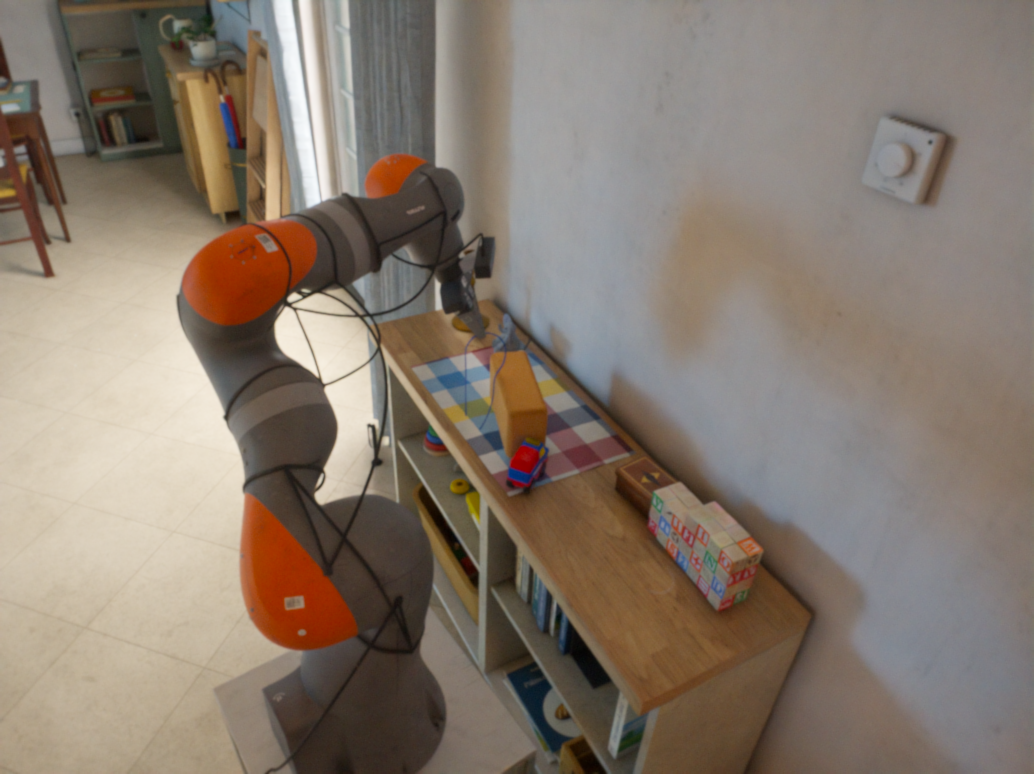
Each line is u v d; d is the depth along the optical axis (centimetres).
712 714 125.2
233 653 205.7
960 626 99.4
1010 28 75.5
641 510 140.2
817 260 105.6
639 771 124.7
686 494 132.0
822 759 131.9
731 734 135.7
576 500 142.9
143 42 490.3
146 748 182.5
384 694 101.2
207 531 242.3
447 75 198.1
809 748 134.4
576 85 147.0
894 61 87.7
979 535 93.5
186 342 334.3
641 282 144.6
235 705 118.0
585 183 153.0
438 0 191.5
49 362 317.6
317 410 97.6
